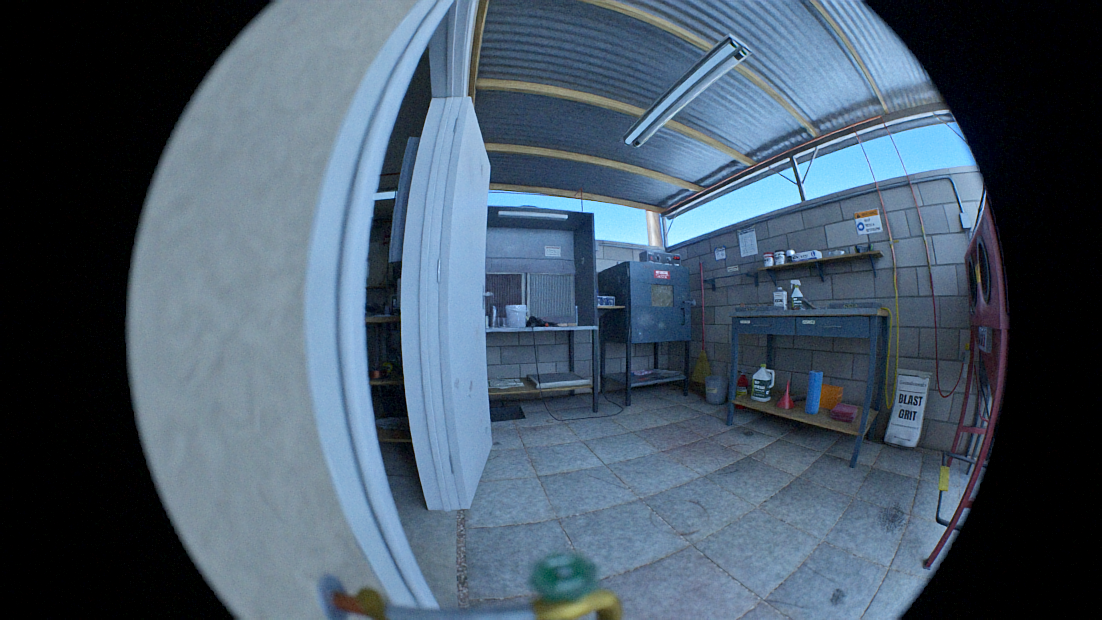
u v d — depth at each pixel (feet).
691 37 2.753
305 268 0.602
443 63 2.477
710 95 4.589
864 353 4.028
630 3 2.340
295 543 0.306
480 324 5.486
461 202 3.801
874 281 3.666
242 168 0.212
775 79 3.218
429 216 3.313
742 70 3.189
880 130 2.287
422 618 0.382
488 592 1.970
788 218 5.996
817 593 0.992
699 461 4.840
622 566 2.419
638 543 2.810
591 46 3.608
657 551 2.602
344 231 0.873
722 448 5.227
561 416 8.240
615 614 0.534
